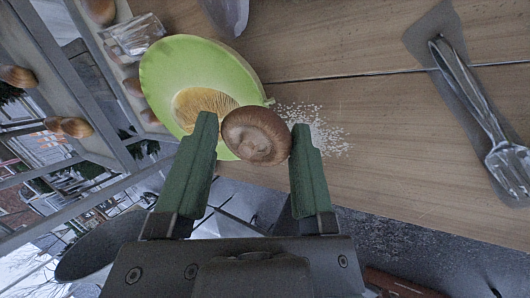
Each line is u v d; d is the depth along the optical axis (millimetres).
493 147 128
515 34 103
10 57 450
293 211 101
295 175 108
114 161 506
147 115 616
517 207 147
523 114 118
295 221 575
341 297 56
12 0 259
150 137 745
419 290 1181
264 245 59
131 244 51
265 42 173
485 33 108
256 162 127
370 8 126
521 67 108
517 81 112
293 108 196
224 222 440
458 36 114
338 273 59
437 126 143
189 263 51
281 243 60
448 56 116
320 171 95
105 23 493
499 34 106
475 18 107
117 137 402
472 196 158
